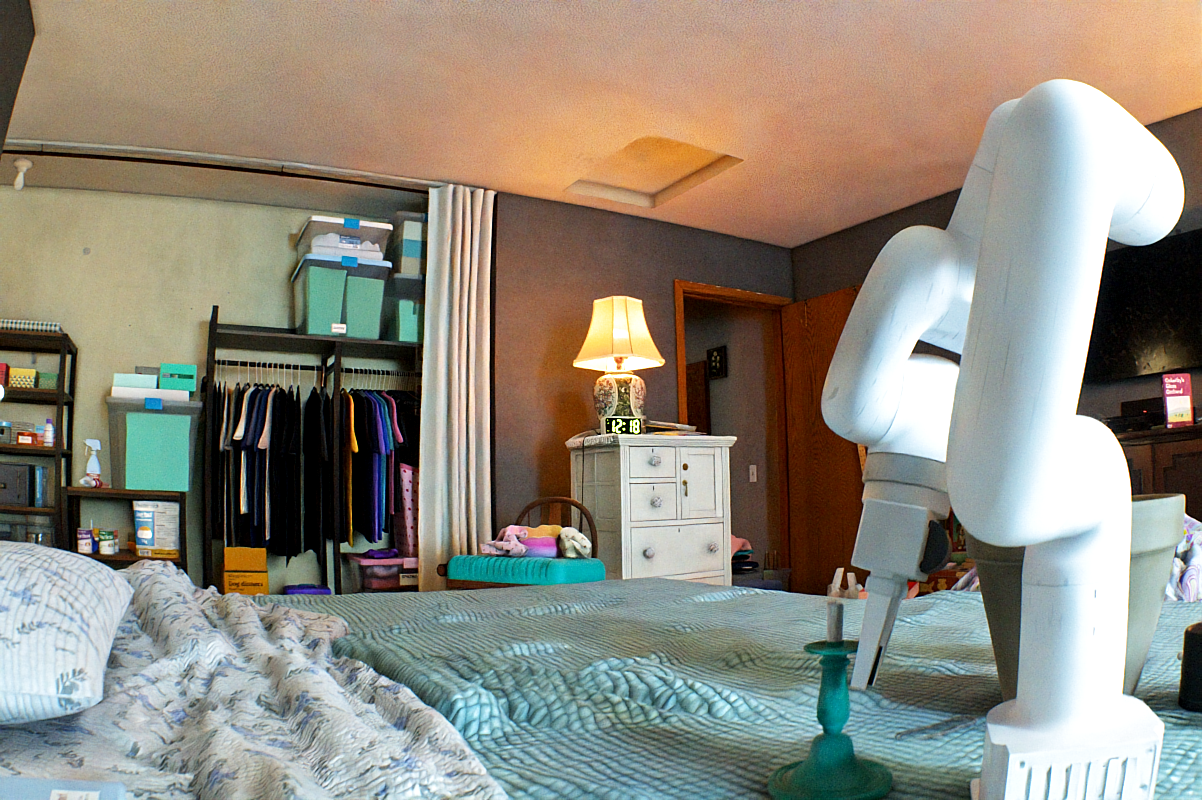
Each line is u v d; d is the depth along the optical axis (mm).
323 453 3493
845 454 4377
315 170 3537
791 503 4729
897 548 527
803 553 4605
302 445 3922
